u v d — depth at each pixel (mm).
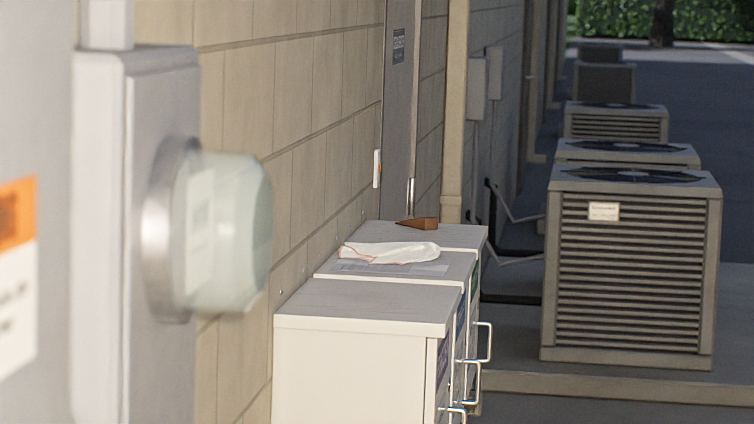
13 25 1108
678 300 7247
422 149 5623
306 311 3002
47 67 1183
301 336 2974
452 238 3947
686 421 6796
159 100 1621
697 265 7242
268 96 2825
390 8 4635
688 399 7070
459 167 6414
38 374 1198
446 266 3536
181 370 1770
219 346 2532
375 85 4268
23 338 1158
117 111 1509
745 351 7721
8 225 1116
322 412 2987
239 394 2705
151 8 2037
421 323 2938
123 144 1523
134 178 1544
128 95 1521
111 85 1502
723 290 9325
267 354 2937
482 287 9159
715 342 7901
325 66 3429
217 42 2412
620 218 7260
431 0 5676
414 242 3682
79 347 1536
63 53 1218
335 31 3541
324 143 3468
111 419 1545
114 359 1539
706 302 7228
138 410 1600
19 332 1149
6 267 1116
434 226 4074
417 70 5340
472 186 7444
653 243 7255
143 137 1568
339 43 3608
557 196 7252
